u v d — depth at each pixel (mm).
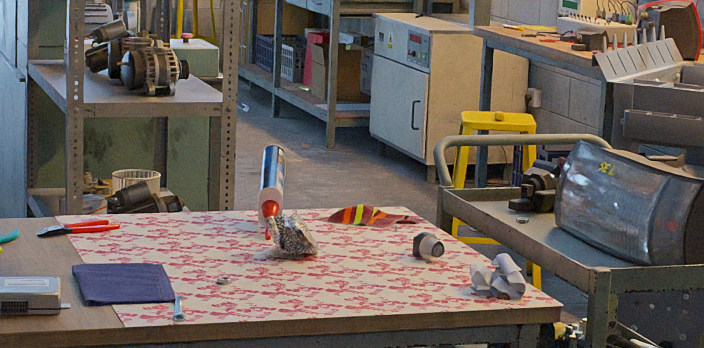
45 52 5233
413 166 8689
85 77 4697
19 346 2623
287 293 2919
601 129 6004
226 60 4304
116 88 4498
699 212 3072
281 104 10731
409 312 2827
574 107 7839
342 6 9012
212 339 2723
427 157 8179
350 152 9036
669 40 4822
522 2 8391
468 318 2861
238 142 9211
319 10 9176
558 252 3067
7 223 3385
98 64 4759
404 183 8210
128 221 3444
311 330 2774
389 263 3172
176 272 3035
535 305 2906
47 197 5011
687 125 4140
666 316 4304
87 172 5025
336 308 2834
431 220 7370
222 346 2756
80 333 2650
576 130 7823
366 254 3238
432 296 2940
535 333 2931
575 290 6229
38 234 3273
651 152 7119
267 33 11522
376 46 8879
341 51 9609
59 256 3125
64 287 2902
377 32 8859
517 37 6647
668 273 2994
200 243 3273
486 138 3743
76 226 3346
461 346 3681
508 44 6713
